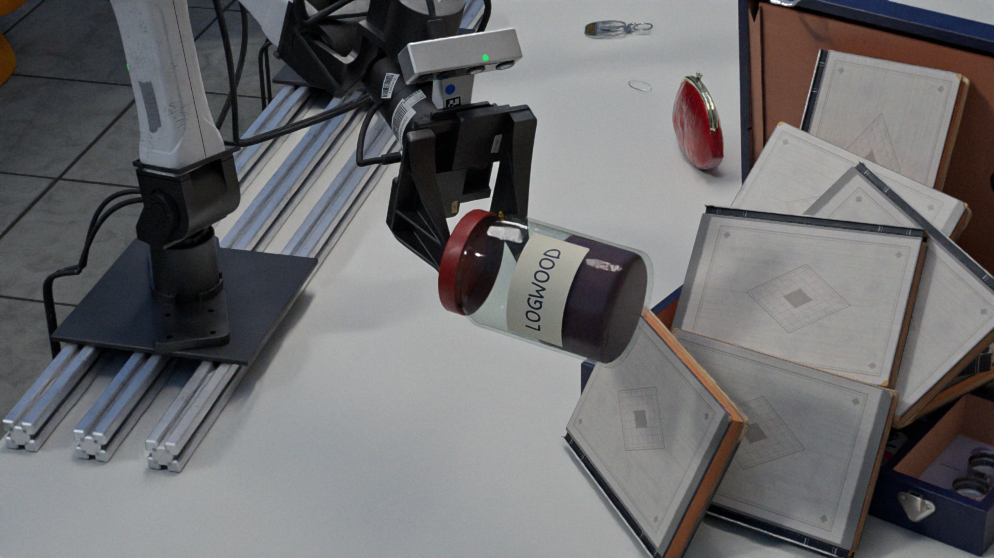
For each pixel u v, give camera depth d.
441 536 1.648
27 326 3.542
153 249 1.880
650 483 1.626
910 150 1.735
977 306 1.624
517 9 2.635
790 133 1.780
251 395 1.838
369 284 2.012
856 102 1.770
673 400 1.622
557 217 2.128
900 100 1.745
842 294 1.655
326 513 1.679
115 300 1.922
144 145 1.826
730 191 2.172
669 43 2.527
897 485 1.630
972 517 1.597
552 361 1.879
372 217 2.136
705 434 1.575
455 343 1.910
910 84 1.741
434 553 1.628
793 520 1.616
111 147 4.168
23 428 1.754
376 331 1.932
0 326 3.544
